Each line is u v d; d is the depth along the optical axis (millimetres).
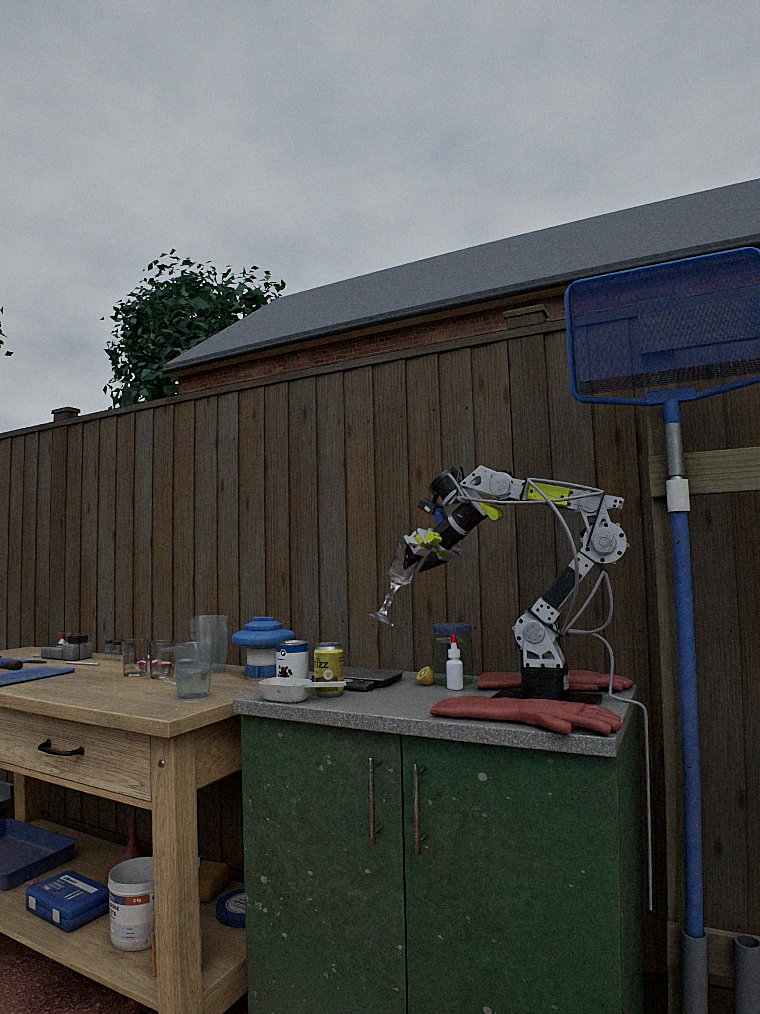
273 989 1274
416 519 1768
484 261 11315
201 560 2138
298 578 1943
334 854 1227
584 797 1013
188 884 1276
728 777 1354
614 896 978
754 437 1380
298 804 1275
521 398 1642
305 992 1237
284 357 11166
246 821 1335
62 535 2503
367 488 1846
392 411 1824
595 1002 976
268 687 1304
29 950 1754
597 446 1547
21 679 1644
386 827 1178
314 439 1945
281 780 1299
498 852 1073
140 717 1266
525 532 1613
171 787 1266
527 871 1047
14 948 1760
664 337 1309
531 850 1047
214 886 1703
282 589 1966
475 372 1714
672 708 1272
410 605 1753
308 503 1941
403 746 1173
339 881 1217
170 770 1270
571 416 1580
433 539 1298
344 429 1901
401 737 1184
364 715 1188
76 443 2503
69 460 2522
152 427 2293
